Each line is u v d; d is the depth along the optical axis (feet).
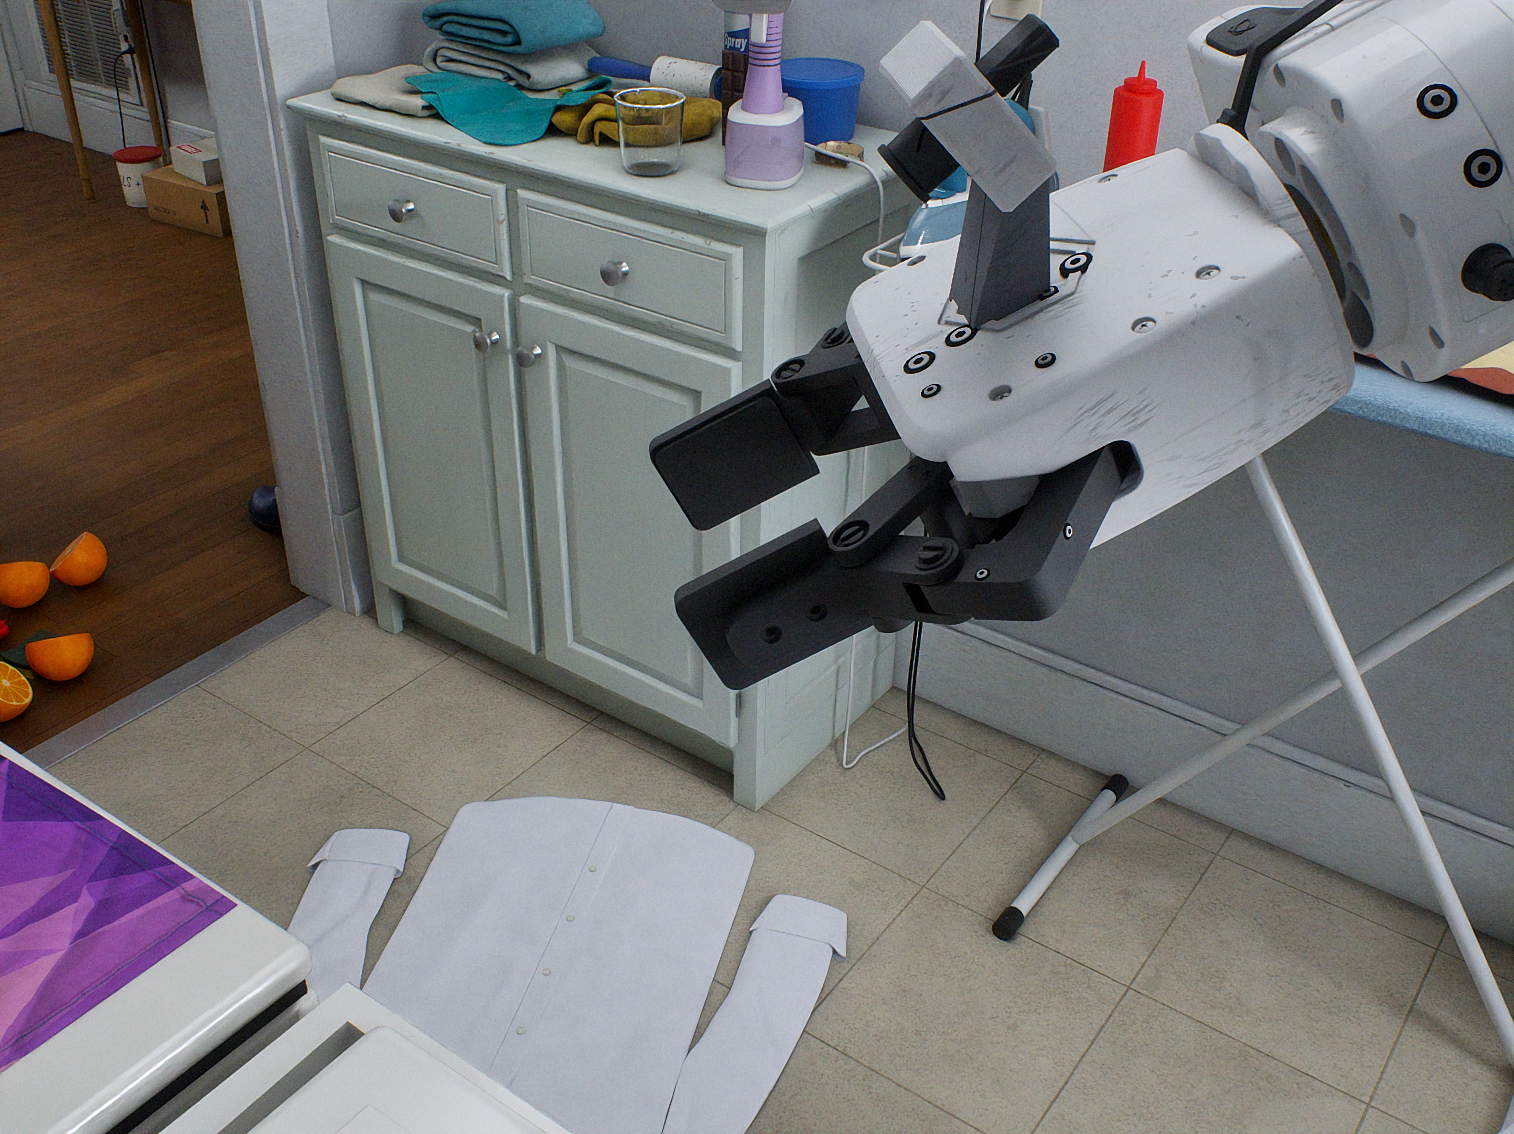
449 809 7.151
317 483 8.148
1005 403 1.091
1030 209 1.126
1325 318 1.095
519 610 7.484
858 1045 5.998
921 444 1.110
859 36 6.563
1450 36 1.095
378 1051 2.180
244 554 9.074
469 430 7.121
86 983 2.326
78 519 9.391
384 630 8.415
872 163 6.189
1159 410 1.097
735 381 5.997
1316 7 1.214
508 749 7.542
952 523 1.160
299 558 8.592
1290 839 6.969
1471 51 1.083
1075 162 6.223
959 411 1.106
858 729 7.731
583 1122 5.627
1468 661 6.148
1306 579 5.457
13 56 16.057
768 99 5.719
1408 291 1.144
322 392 7.795
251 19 6.828
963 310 1.205
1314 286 1.086
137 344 11.677
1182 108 5.865
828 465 6.681
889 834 7.058
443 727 7.683
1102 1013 6.161
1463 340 1.141
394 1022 2.275
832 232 6.039
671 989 6.192
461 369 6.962
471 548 7.516
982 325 1.178
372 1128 2.063
